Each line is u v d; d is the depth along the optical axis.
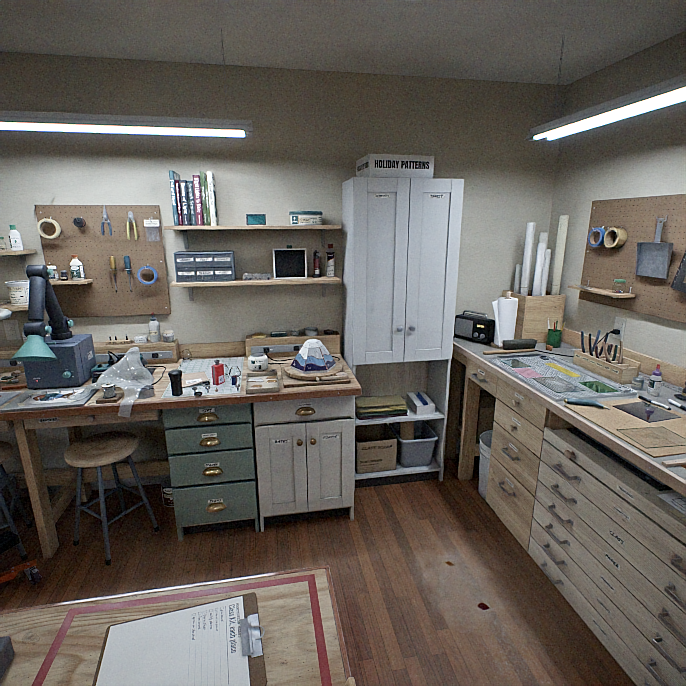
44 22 1.805
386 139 2.530
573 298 2.669
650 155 2.097
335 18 1.778
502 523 2.432
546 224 2.849
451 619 1.841
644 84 2.110
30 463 2.046
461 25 1.844
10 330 2.428
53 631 0.929
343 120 2.461
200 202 2.251
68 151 2.260
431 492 2.716
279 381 2.242
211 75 2.288
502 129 2.637
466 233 2.766
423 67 2.335
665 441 1.474
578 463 1.706
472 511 2.535
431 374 2.887
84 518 2.485
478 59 2.224
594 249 2.447
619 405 1.768
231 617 0.957
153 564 2.145
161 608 0.984
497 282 2.893
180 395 2.058
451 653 1.695
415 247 2.373
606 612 1.600
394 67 2.333
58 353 2.102
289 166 2.473
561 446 1.800
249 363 2.389
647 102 1.490
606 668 1.636
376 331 2.468
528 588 1.997
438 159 2.614
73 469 2.582
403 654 1.692
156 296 2.500
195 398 2.025
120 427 2.687
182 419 2.104
